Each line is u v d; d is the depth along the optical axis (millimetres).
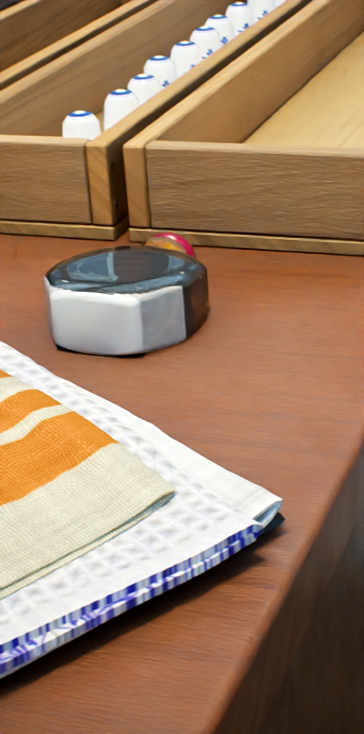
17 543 349
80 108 724
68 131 645
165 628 343
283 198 554
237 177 557
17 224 599
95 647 338
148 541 355
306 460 412
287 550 370
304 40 761
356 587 475
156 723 311
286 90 738
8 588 339
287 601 357
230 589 355
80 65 719
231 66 674
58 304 484
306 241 558
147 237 581
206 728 309
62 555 348
